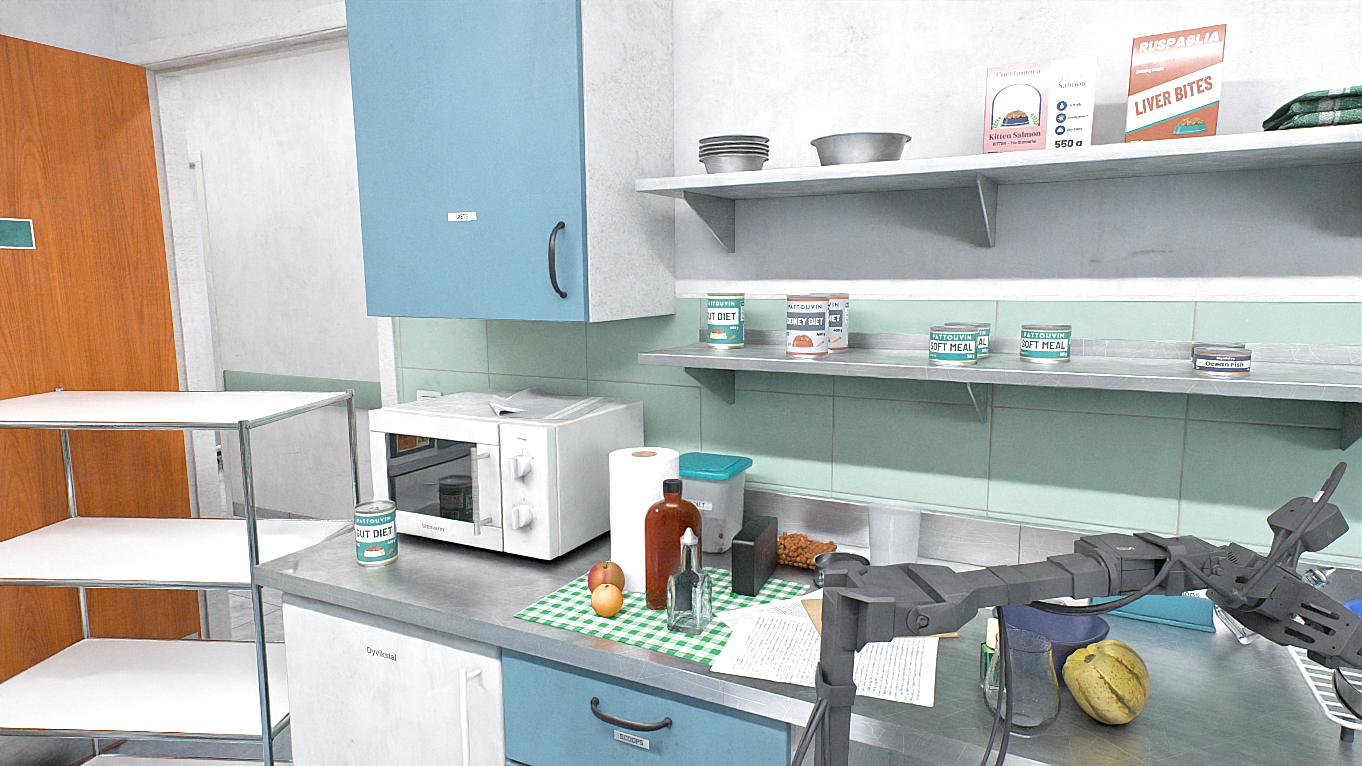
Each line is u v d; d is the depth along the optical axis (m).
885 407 1.584
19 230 2.237
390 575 1.490
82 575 1.864
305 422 4.551
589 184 1.451
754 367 1.413
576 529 1.584
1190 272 1.327
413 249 1.634
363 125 1.653
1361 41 1.199
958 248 1.485
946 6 1.444
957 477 1.538
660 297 1.707
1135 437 1.393
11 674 2.287
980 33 1.424
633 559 1.387
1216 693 1.066
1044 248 1.420
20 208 2.240
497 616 1.307
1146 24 1.313
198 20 2.373
